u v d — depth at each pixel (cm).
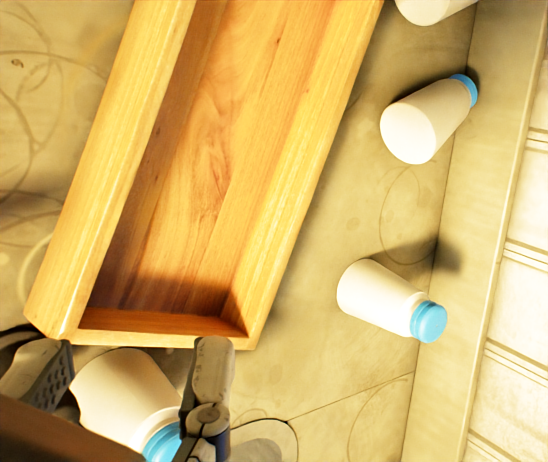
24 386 17.3
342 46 46.7
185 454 15.7
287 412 59.3
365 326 64.1
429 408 72.1
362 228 59.3
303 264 55.1
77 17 36.7
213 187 44.6
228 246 47.4
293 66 46.9
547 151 59.7
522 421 65.5
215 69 41.9
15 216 37.4
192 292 46.2
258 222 48.4
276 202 47.7
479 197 63.8
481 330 65.5
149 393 40.5
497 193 62.1
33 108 36.4
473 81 62.8
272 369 56.2
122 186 35.2
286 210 46.9
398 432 74.7
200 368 18.7
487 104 61.9
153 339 40.0
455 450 69.9
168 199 42.2
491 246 63.3
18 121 36.1
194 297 46.5
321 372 61.2
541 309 62.4
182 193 42.9
